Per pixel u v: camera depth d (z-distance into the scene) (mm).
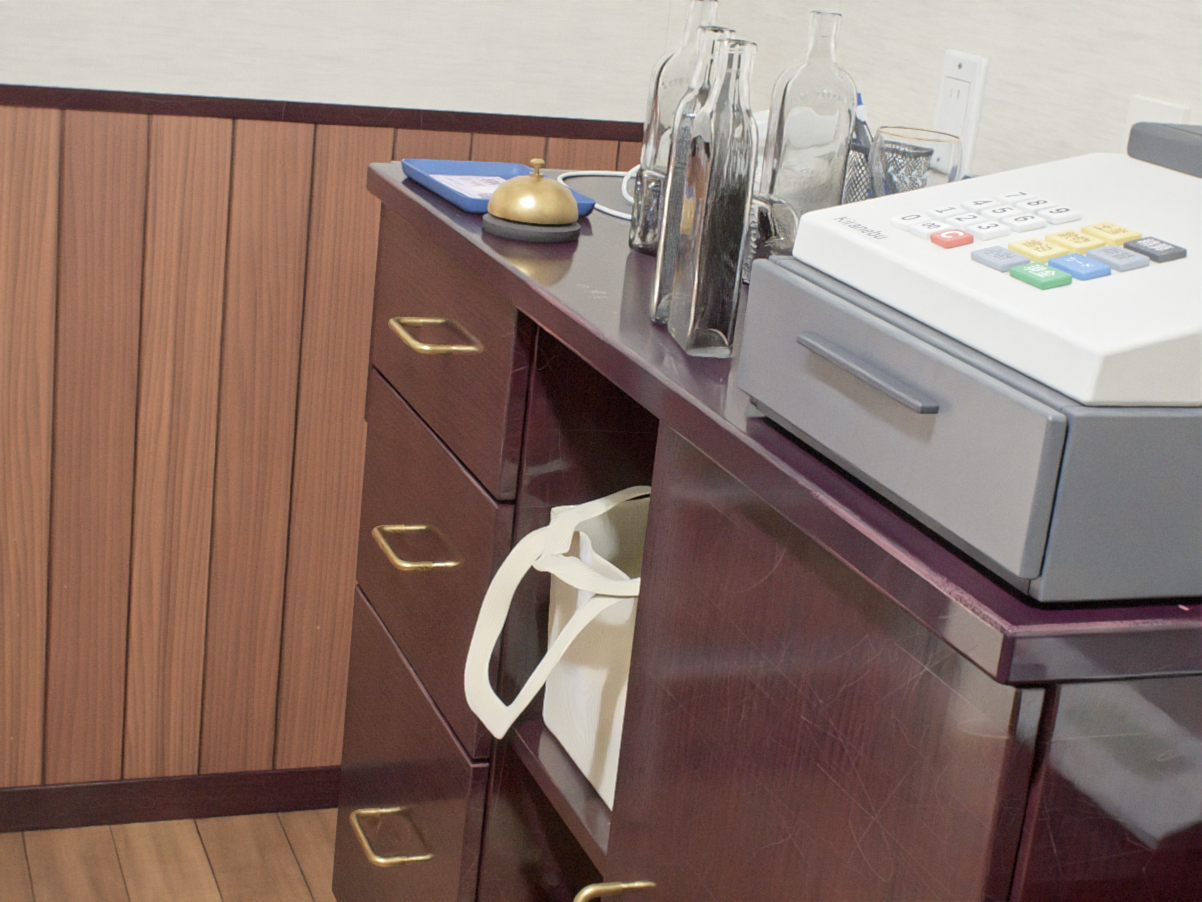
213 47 2193
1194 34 1519
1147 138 1201
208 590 2392
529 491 1640
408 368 1887
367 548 2036
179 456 2326
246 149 2242
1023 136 1737
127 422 2291
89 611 2346
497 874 1747
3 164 2153
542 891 1770
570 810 1562
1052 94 1696
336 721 2509
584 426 1640
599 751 1574
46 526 2296
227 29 2193
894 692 1024
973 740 953
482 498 1674
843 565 1075
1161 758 954
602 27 2347
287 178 2269
